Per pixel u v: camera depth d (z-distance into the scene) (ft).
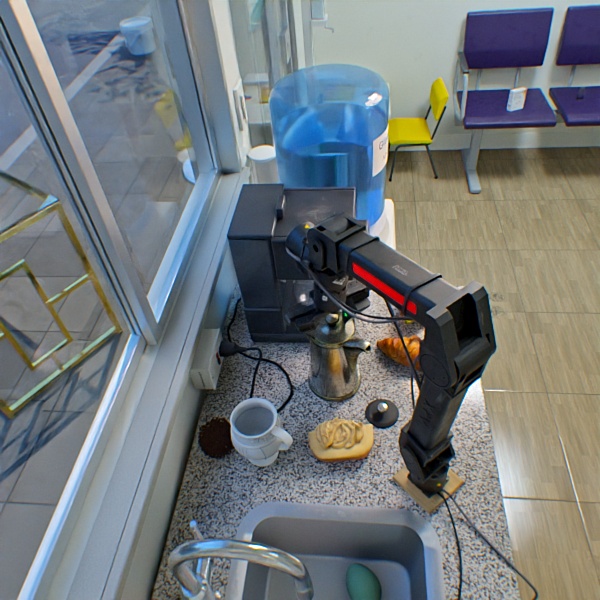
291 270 3.418
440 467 2.923
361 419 3.474
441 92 9.641
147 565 2.869
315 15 7.670
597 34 9.306
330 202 3.487
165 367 3.273
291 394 3.636
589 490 5.977
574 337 7.532
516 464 6.262
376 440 3.357
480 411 3.446
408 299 2.191
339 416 3.503
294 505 3.094
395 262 2.303
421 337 3.928
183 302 3.674
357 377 3.570
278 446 3.105
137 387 3.189
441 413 2.443
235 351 3.680
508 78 10.257
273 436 3.056
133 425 2.992
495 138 11.144
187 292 3.743
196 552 2.127
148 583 2.885
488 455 3.226
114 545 2.522
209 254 4.027
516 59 9.704
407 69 10.315
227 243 4.170
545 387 6.982
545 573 5.413
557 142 11.079
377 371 3.739
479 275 8.580
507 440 6.489
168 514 3.167
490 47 9.598
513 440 6.482
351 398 3.596
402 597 3.138
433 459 2.996
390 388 3.629
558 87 9.936
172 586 2.839
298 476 3.227
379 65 10.310
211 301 3.986
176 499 3.298
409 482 3.109
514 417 6.705
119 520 2.607
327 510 3.058
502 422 6.668
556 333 7.609
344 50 10.170
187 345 3.388
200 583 2.568
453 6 9.450
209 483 3.240
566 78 10.156
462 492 3.077
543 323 7.760
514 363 7.295
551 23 9.301
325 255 2.572
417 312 2.184
